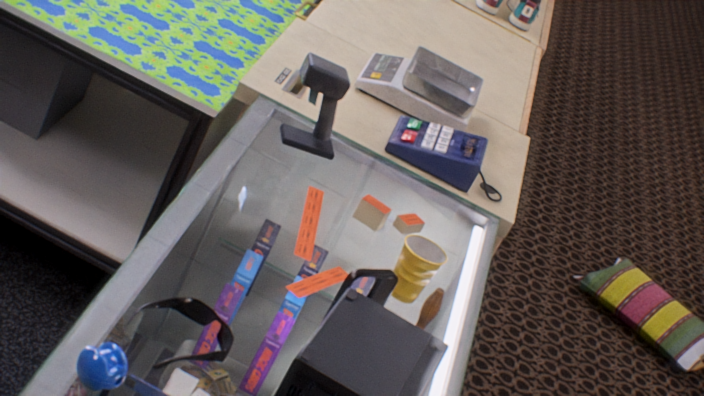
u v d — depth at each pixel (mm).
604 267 4997
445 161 2554
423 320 1860
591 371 4234
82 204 3277
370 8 3295
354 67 2891
